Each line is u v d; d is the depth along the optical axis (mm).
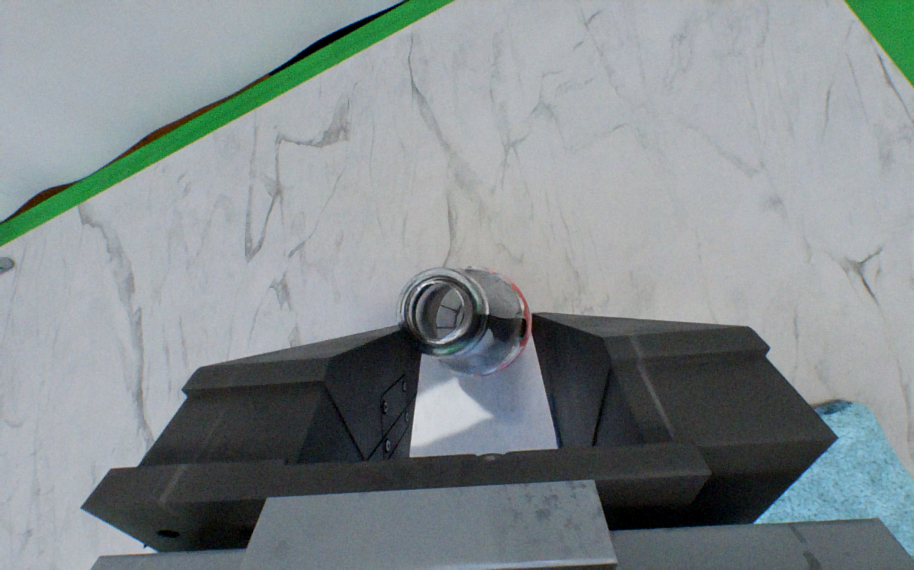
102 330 307
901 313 223
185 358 292
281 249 292
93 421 296
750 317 235
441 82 291
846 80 246
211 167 312
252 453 53
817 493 204
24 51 239
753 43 259
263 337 284
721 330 60
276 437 54
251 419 57
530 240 263
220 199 307
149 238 312
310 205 293
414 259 274
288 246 291
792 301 233
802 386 226
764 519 206
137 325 302
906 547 195
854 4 255
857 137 240
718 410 51
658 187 255
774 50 256
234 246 299
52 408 304
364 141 294
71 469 293
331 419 63
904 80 241
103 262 316
